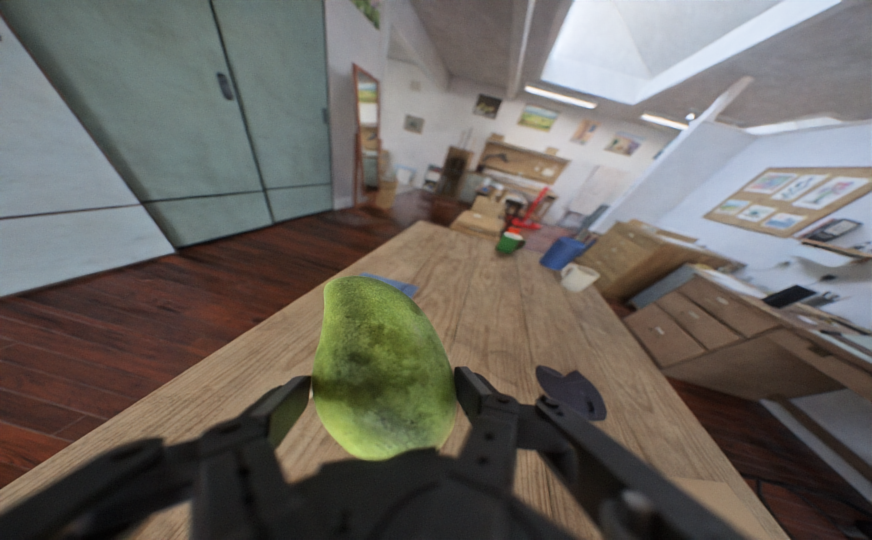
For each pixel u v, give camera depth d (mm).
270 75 1412
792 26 1450
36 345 771
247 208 1642
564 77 3167
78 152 877
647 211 2943
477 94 4169
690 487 283
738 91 2104
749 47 1702
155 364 807
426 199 4534
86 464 51
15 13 684
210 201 1401
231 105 1277
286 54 1441
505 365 389
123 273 1125
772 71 1895
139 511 52
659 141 4110
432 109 4465
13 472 536
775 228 1788
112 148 965
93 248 1026
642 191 2798
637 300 2179
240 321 1045
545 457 78
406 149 5074
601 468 57
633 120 3863
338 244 1943
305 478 51
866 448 1081
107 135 938
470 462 51
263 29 1275
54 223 901
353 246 1977
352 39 1859
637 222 2462
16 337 778
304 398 104
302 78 1606
